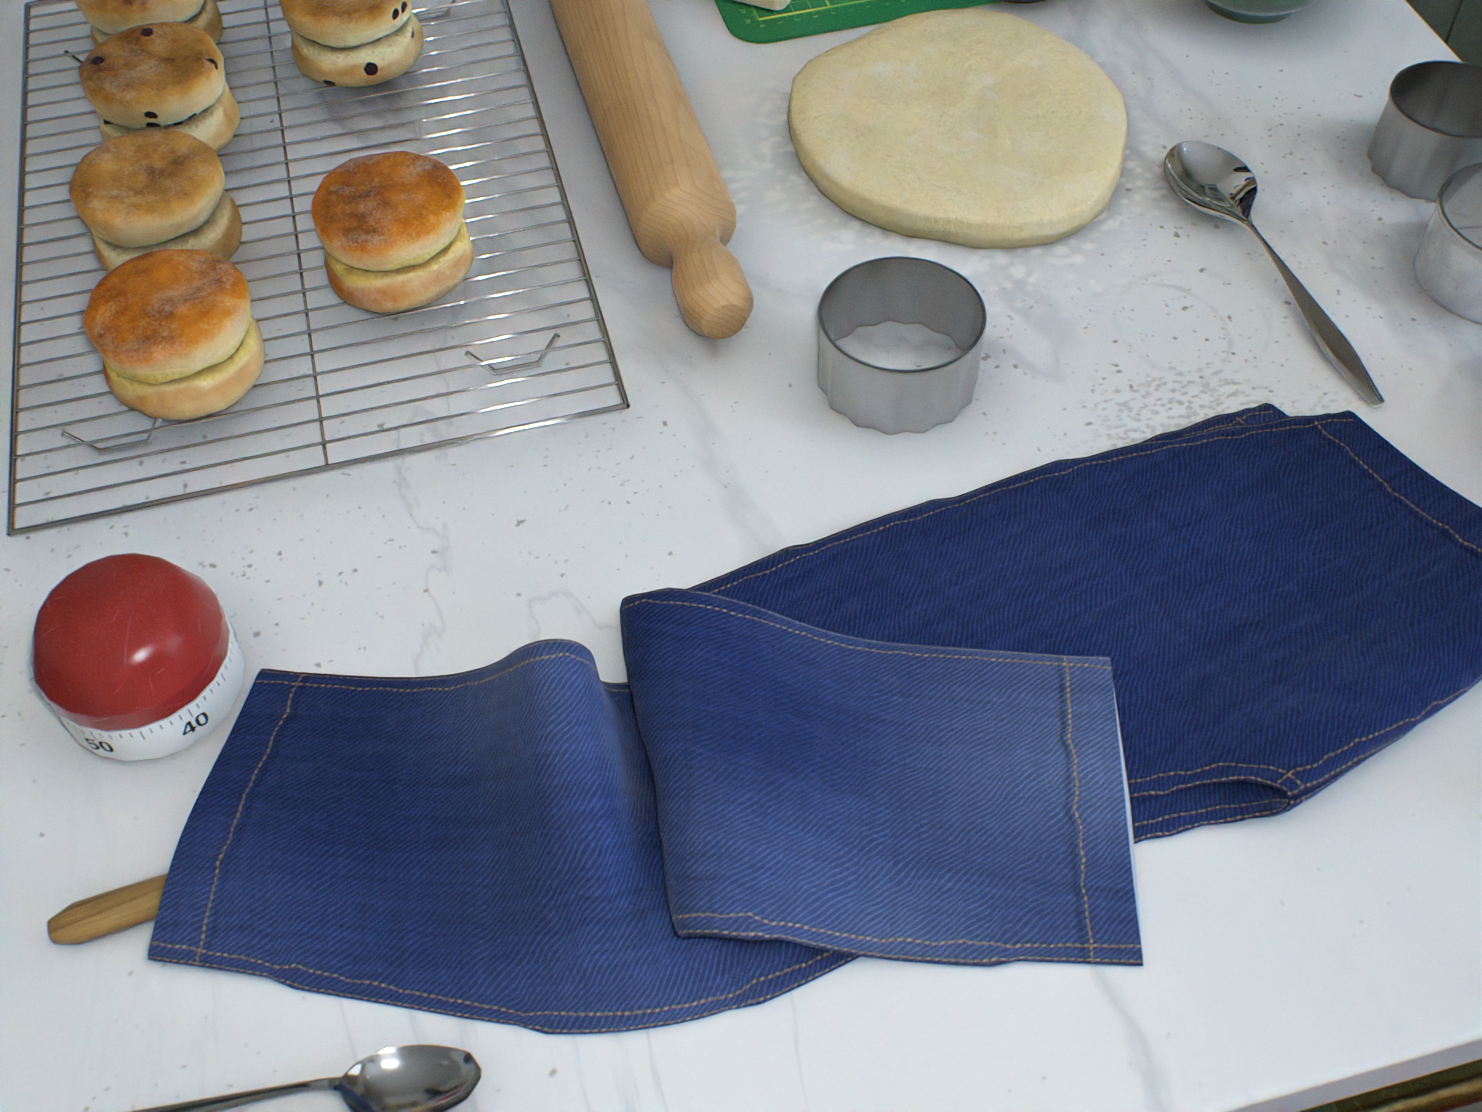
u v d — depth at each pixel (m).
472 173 0.778
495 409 0.656
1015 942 0.521
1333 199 0.751
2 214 0.766
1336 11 0.846
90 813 0.562
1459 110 0.769
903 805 0.547
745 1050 0.503
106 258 0.696
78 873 0.547
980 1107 0.491
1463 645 0.571
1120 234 0.739
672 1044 0.505
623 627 0.583
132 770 0.572
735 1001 0.511
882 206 0.731
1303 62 0.818
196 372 0.642
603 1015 0.507
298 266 0.738
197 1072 0.503
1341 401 0.671
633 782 0.545
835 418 0.671
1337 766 0.546
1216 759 0.553
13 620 0.615
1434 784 0.557
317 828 0.547
